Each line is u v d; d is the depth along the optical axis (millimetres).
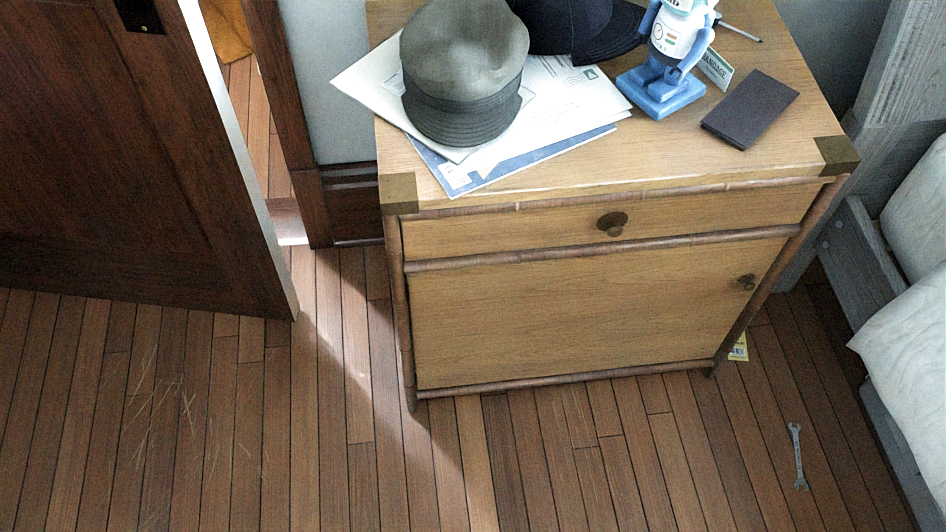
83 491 1468
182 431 1539
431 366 1431
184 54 1045
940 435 1148
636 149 1052
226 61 2138
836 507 1484
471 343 1374
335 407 1575
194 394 1584
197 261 1506
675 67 1011
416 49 1032
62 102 1180
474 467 1511
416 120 1044
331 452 1521
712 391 1615
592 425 1566
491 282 1207
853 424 1581
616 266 1216
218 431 1541
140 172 1305
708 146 1059
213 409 1567
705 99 1110
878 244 1394
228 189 1293
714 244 1178
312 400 1583
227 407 1570
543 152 1040
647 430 1563
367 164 1596
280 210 1852
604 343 1447
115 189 1357
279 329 1674
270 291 1571
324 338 1664
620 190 1034
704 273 1273
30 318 1677
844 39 1489
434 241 1092
